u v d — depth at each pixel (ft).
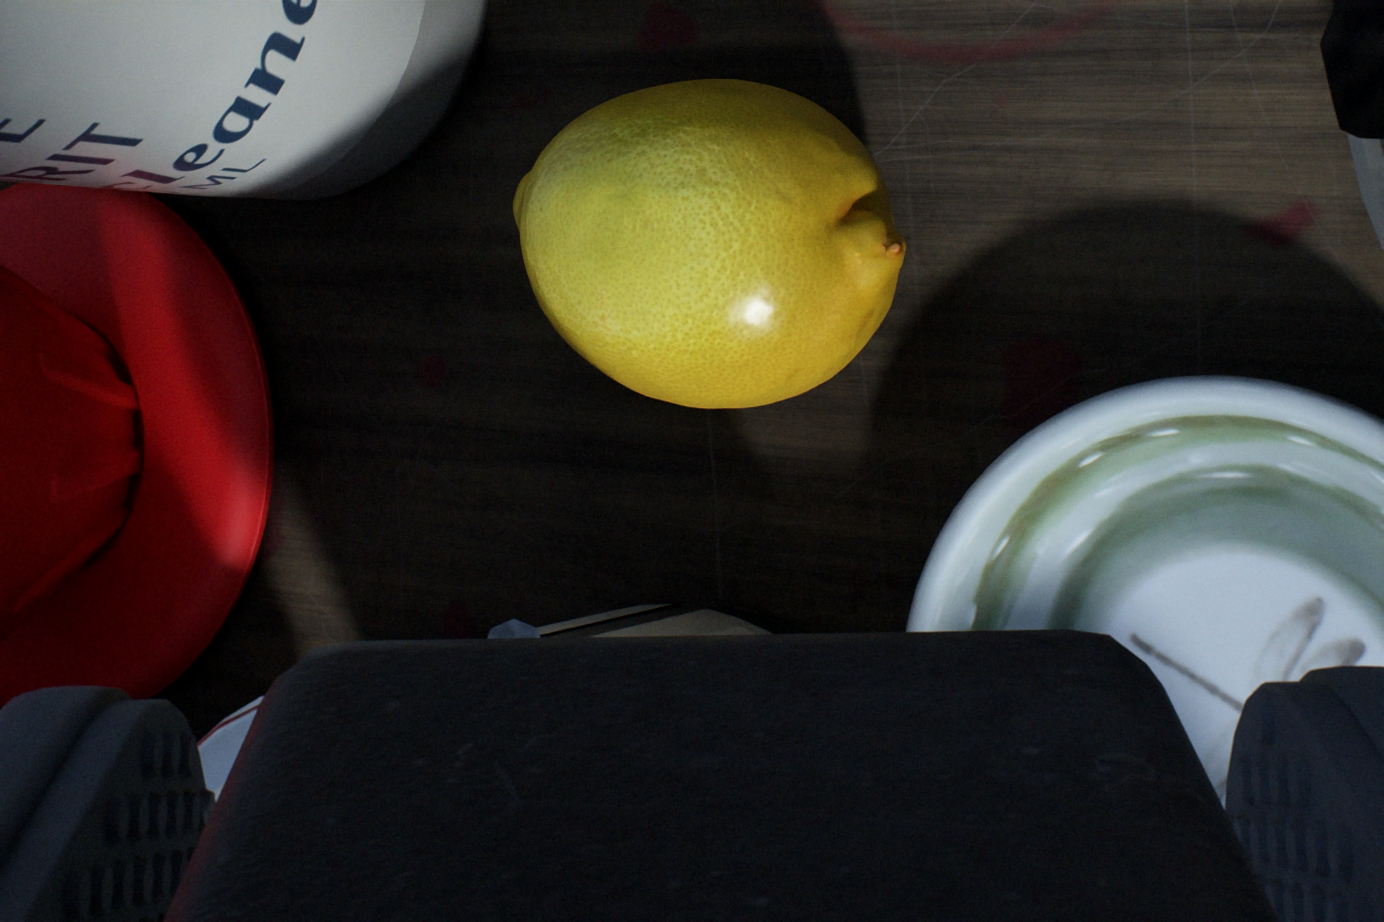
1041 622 1.067
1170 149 1.090
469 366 1.290
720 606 1.165
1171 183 1.088
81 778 0.420
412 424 1.307
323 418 1.341
